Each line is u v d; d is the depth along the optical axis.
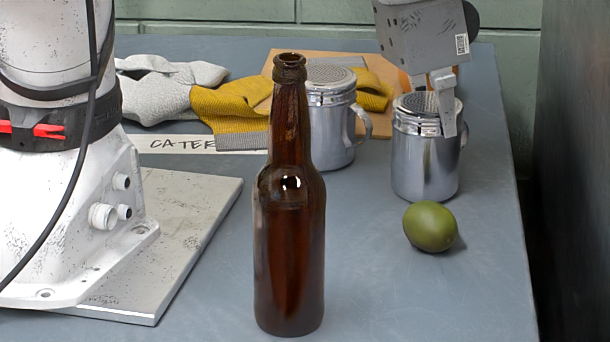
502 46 1.907
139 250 1.331
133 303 1.253
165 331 1.235
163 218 1.393
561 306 1.560
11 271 1.228
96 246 1.307
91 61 1.247
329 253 1.358
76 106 1.277
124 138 1.334
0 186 1.265
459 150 1.442
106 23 1.280
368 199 1.457
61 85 1.254
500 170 1.517
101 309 1.245
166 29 1.925
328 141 1.493
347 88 1.477
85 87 1.265
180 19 1.918
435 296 1.289
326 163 1.503
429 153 1.419
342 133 1.495
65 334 1.229
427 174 1.429
